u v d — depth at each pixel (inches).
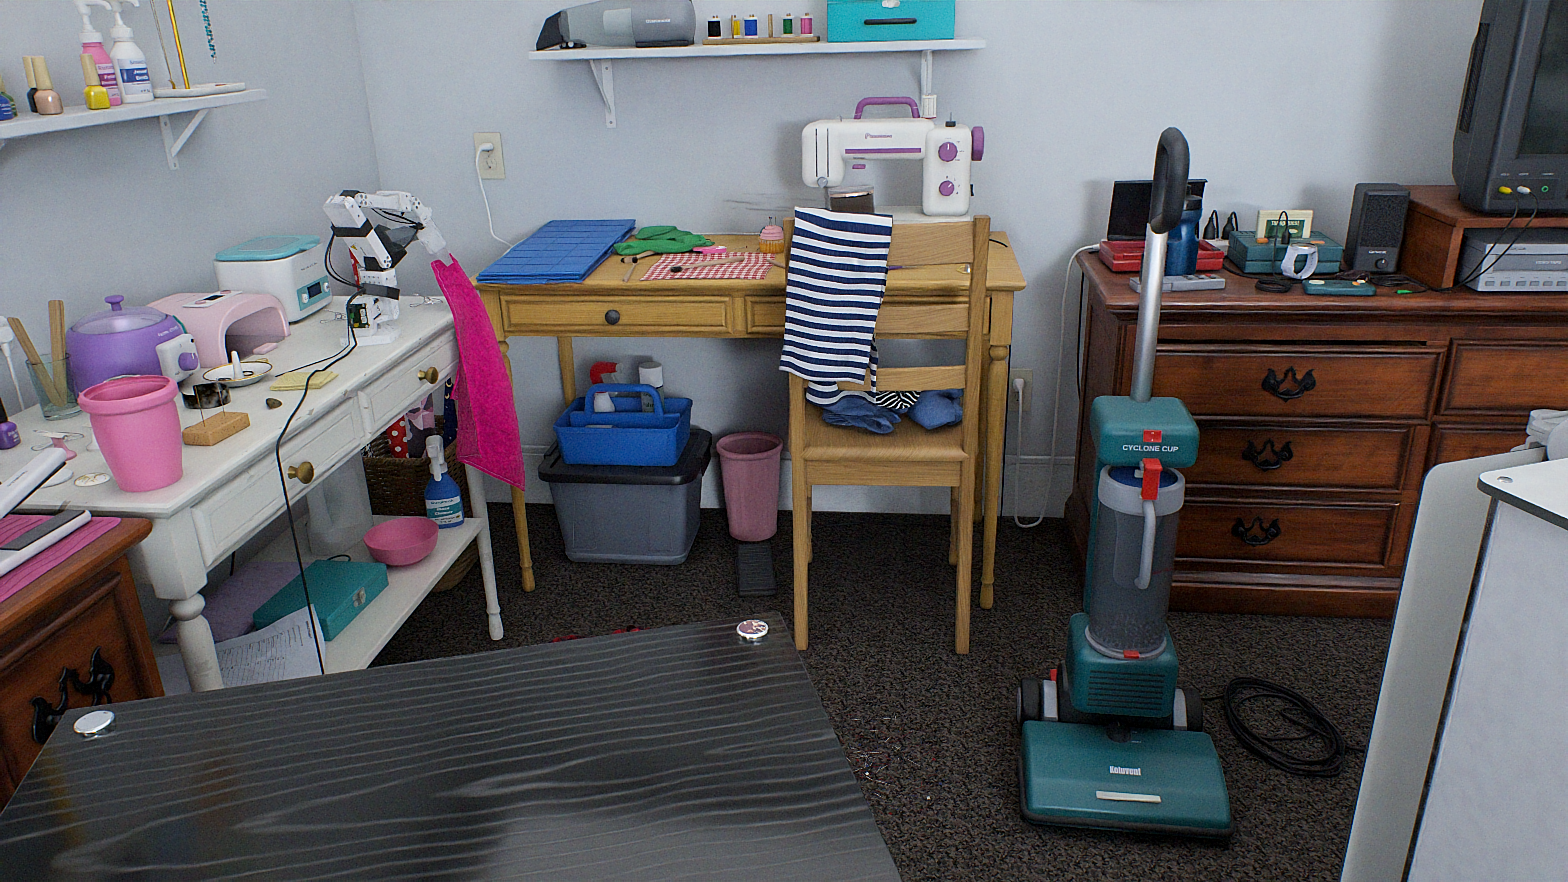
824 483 88.37
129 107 67.53
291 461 61.26
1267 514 92.16
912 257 77.70
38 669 43.61
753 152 105.21
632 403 110.73
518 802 30.59
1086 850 69.65
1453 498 42.51
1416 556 43.05
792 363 80.98
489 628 95.04
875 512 116.85
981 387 108.31
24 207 66.49
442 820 29.99
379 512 100.20
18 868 28.73
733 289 88.76
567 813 30.11
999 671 88.53
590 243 99.06
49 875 28.46
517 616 98.85
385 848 29.04
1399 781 47.63
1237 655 89.67
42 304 68.03
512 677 36.38
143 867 28.64
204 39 83.03
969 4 98.04
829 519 115.65
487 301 92.47
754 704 34.58
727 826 29.45
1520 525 37.09
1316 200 100.48
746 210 107.36
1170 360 86.01
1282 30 95.68
